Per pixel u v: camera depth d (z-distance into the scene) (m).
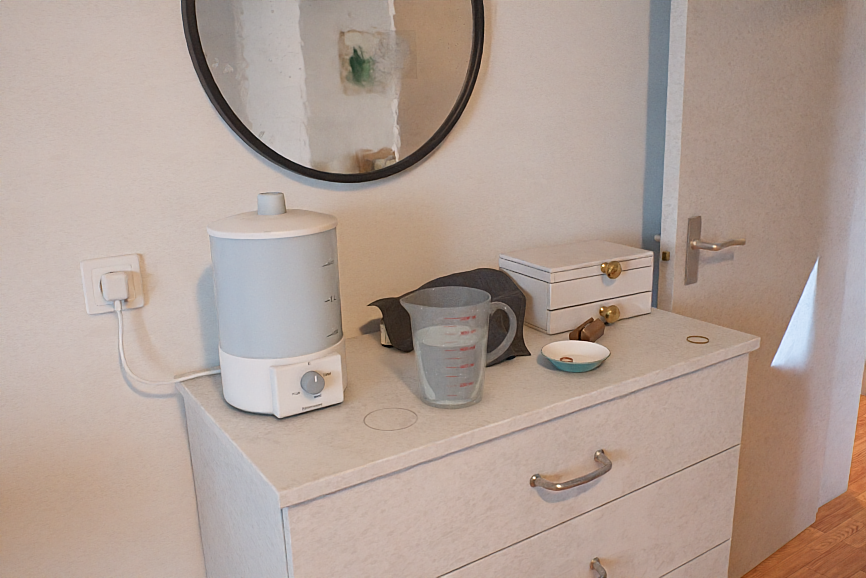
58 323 1.084
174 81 1.109
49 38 1.005
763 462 2.008
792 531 2.219
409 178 1.371
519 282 1.386
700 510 1.315
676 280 1.589
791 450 2.104
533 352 1.244
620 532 1.195
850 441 2.440
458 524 0.992
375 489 0.904
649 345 1.263
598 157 1.629
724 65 1.555
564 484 1.036
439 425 0.975
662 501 1.243
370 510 0.906
